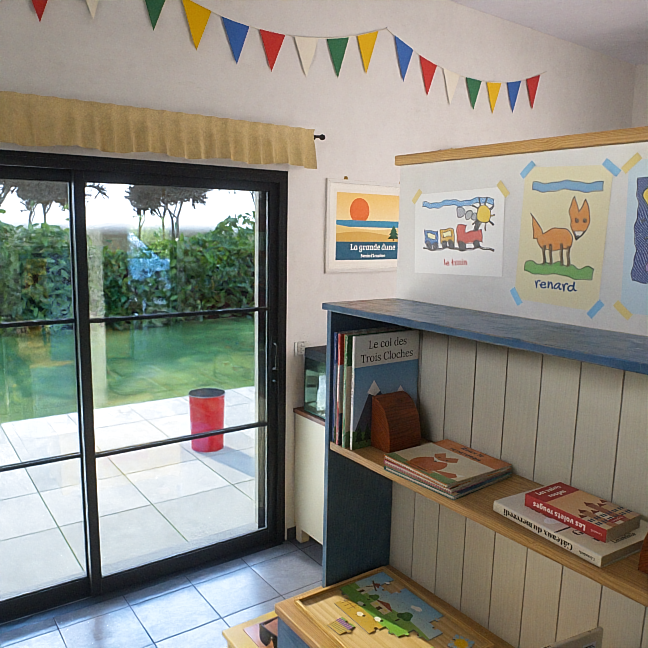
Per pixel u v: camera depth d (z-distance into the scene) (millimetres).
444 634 1513
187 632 2796
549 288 1347
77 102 2582
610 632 1262
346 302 1608
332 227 3548
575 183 1277
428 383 1650
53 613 2895
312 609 1606
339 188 3540
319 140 3428
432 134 3919
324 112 3422
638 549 1088
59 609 2928
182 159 2983
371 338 1560
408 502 1750
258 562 3409
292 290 3457
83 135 2621
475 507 1257
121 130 2713
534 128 4506
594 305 1262
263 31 3123
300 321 3518
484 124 4188
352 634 1508
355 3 3444
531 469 1398
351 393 1557
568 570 1335
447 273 1590
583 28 4303
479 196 1486
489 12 4046
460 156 1511
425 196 1633
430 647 1464
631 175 1179
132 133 2721
